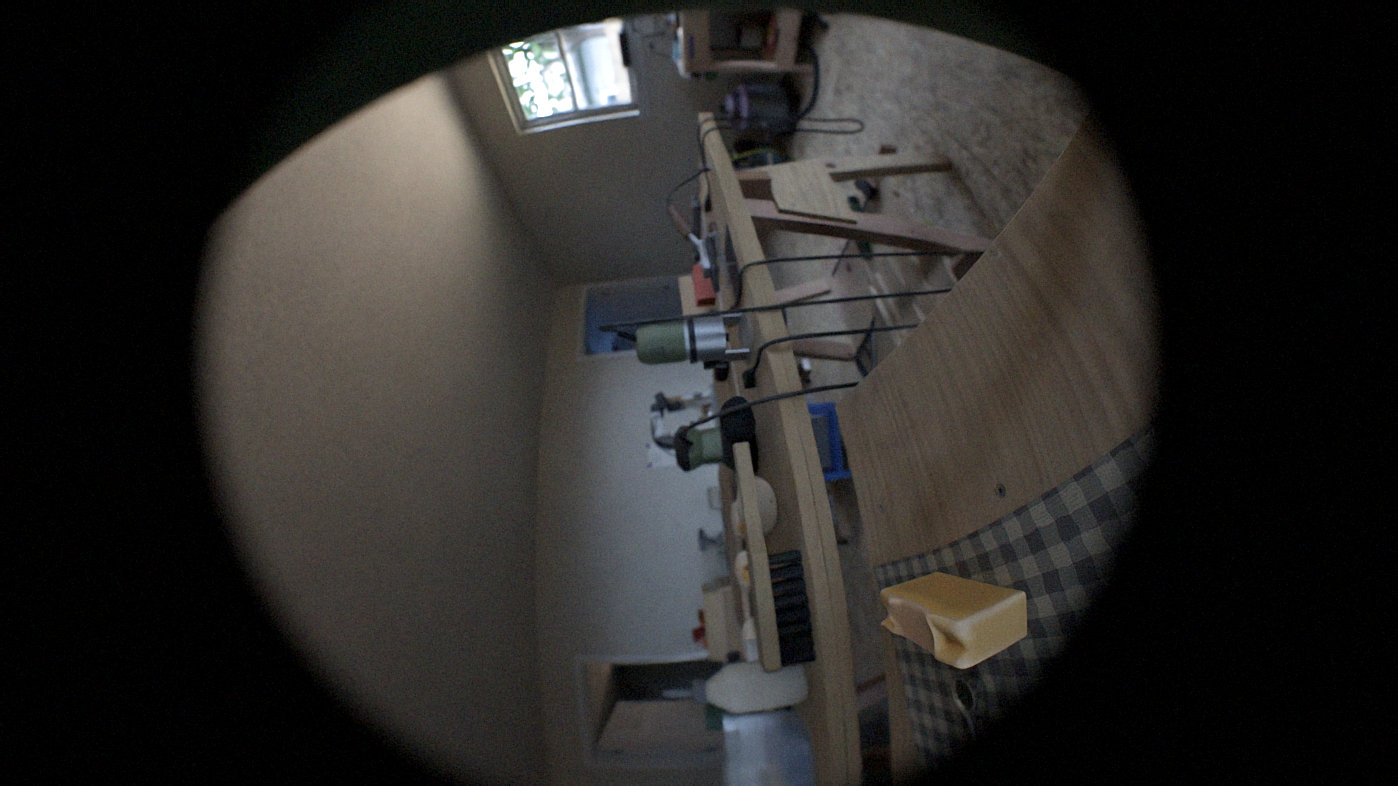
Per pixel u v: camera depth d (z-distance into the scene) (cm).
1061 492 10.1
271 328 73.6
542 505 273.3
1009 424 13.8
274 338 74.7
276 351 75.4
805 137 187.6
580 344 349.2
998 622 10.6
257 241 65.9
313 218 89.1
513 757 132.9
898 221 67.2
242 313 62.2
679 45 153.4
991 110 61.1
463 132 193.7
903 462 24.4
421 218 158.7
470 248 211.6
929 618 12.9
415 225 154.0
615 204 294.8
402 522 125.5
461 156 194.5
